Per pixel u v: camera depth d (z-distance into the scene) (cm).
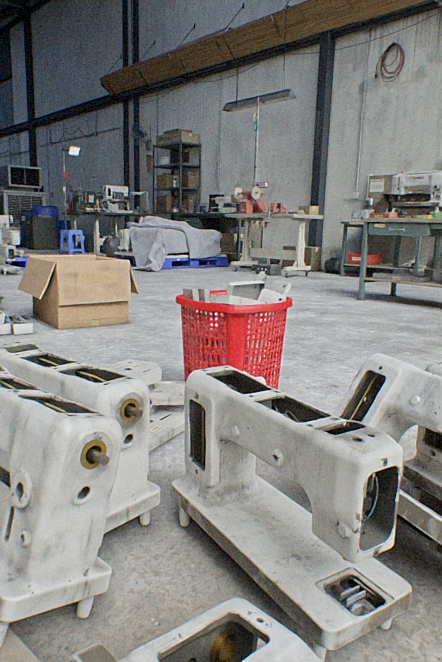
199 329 162.2
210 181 919.5
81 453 70.9
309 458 73.9
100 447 73.2
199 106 918.0
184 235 716.6
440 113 608.3
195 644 63.9
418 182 434.7
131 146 1089.8
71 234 894.0
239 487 101.8
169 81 957.8
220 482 99.1
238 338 156.4
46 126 1370.9
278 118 788.9
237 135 857.1
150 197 1060.4
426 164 627.7
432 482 110.0
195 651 64.1
